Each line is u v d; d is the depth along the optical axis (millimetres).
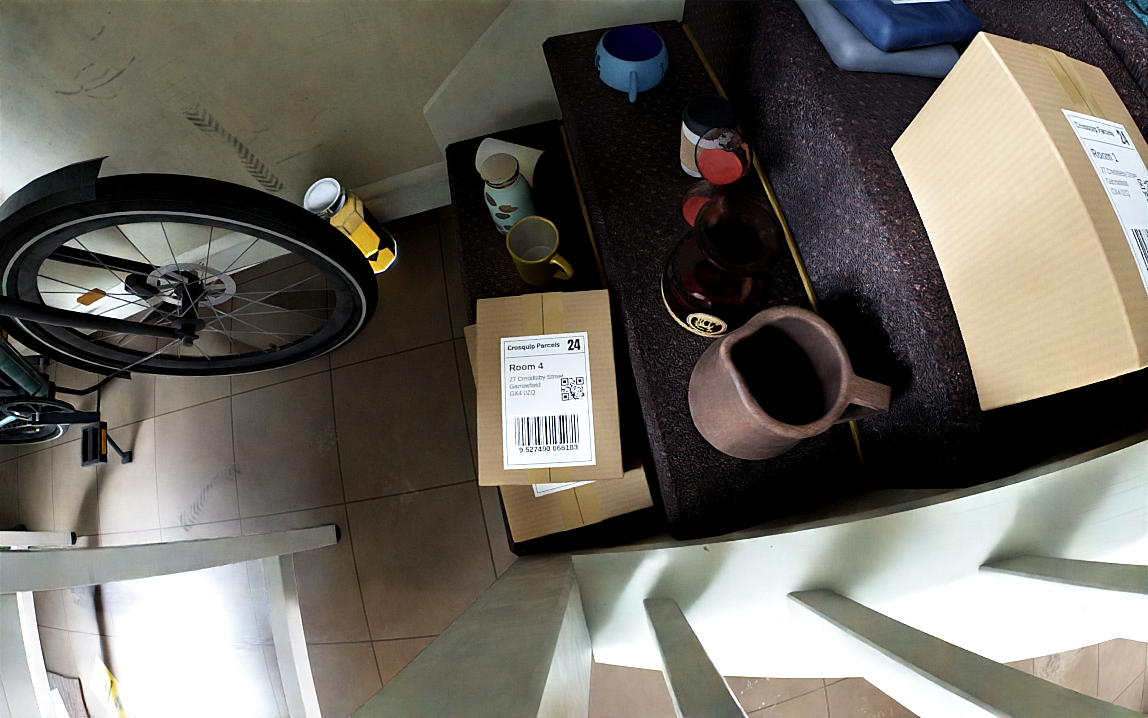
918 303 330
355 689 806
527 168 769
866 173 358
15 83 350
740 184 580
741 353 489
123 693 787
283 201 504
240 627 842
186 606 855
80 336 583
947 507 258
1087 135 187
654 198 580
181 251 928
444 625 838
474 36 654
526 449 506
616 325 743
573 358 528
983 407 291
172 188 393
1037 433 287
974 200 269
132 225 776
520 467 501
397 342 986
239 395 978
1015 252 240
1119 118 193
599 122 616
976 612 233
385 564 872
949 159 285
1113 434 247
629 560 450
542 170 805
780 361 468
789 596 327
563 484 582
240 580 870
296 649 641
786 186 533
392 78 693
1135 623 108
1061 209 193
